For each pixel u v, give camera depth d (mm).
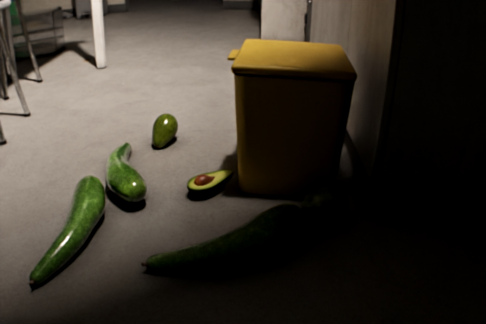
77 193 772
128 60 1967
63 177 958
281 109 787
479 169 816
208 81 1636
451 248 736
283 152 838
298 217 743
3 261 676
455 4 639
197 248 674
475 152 795
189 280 671
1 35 1122
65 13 3671
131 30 2765
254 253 692
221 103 1410
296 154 837
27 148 1099
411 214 842
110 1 3716
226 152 1085
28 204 849
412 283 658
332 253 736
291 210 740
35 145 1116
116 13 3721
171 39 2418
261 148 839
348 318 597
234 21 3056
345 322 590
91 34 2713
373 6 795
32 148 1098
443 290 636
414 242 758
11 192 889
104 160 1037
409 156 809
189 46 2229
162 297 634
